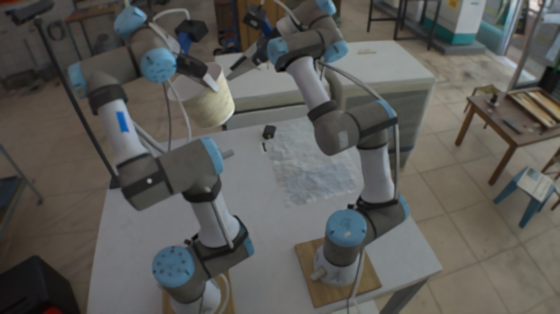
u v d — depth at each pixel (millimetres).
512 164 2219
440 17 3916
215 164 503
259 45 733
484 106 2041
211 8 5648
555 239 1647
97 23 3539
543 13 2225
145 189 447
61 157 2412
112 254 800
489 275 1531
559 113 1961
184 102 801
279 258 801
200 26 644
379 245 820
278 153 1124
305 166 1069
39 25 609
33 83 3629
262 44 722
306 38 619
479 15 3585
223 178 1033
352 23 4744
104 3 3397
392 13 4906
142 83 3383
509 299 1398
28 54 3492
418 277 737
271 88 1546
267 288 735
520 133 1774
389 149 1934
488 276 1527
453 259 1640
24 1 3043
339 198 956
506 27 3595
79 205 2003
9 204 1641
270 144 1164
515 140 1739
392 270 759
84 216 1928
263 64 1762
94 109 441
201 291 621
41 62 3627
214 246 577
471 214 1879
